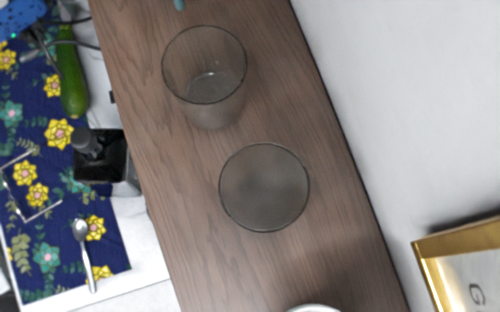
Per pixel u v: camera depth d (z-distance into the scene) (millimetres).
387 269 511
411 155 374
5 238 975
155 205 524
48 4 812
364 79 421
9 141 1013
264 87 548
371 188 510
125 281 960
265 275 510
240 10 565
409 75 330
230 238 518
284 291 507
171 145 536
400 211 443
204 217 522
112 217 982
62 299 953
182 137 538
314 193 526
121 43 559
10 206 987
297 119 541
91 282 951
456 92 275
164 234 519
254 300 506
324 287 508
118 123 1019
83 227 974
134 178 913
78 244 972
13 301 1680
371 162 481
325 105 544
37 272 962
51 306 950
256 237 518
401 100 358
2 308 1675
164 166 532
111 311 949
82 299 953
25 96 1030
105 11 567
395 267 516
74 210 985
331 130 538
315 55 549
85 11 1021
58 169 1001
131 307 950
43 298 952
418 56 307
